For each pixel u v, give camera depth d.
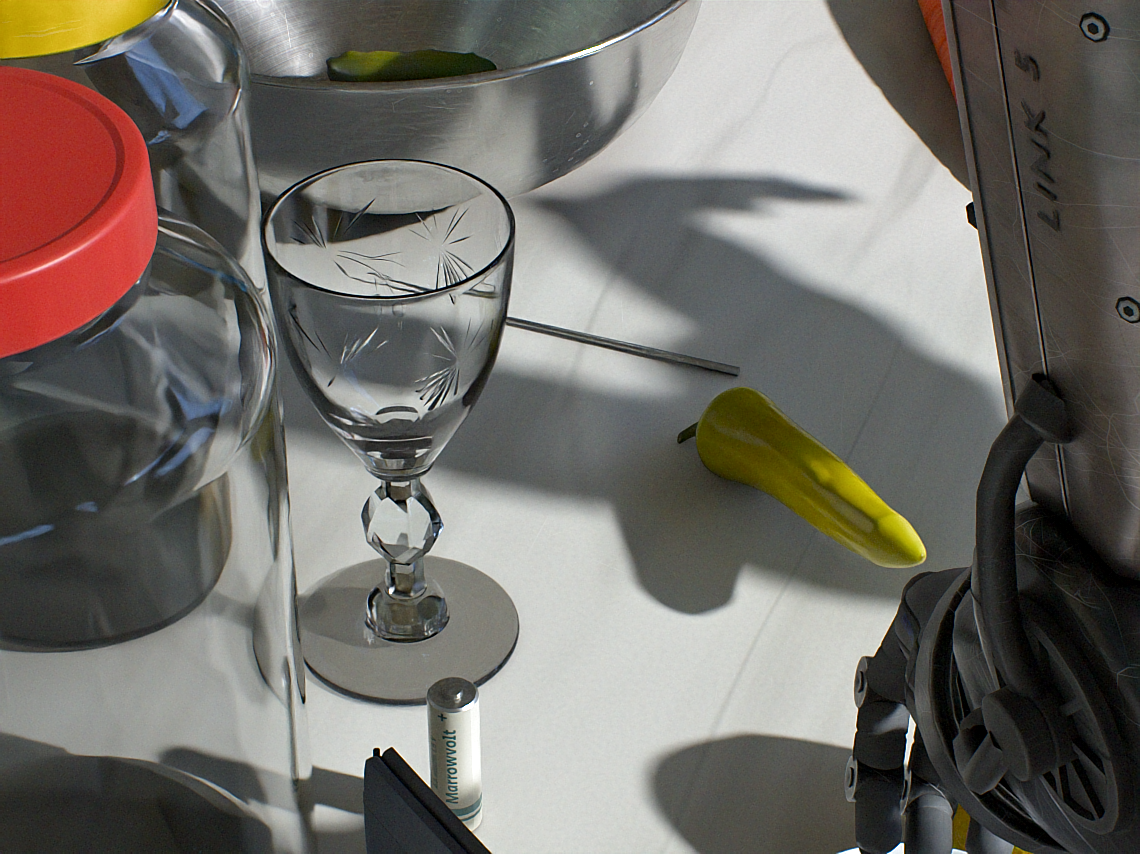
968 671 0.501
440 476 0.906
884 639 0.638
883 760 0.651
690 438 0.922
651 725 0.811
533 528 0.884
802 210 1.034
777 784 0.792
